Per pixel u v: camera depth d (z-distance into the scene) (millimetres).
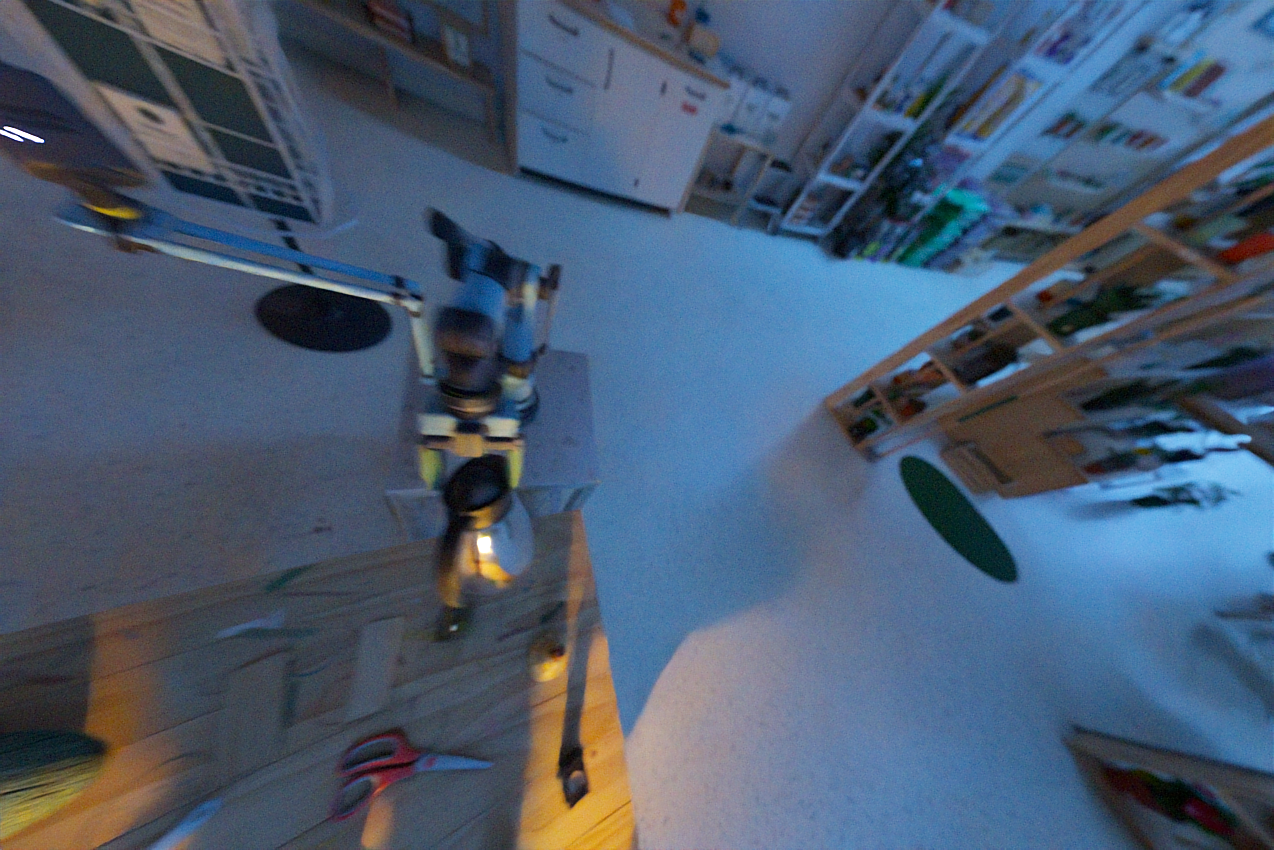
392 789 641
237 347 1596
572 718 747
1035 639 2394
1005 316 2691
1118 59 4394
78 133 461
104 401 1401
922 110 3654
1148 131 5337
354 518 1423
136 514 1285
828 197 4494
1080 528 3152
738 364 2773
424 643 722
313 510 1400
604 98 2603
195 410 1452
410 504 929
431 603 752
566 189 3048
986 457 3094
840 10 3169
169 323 1569
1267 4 4504
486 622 766
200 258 589
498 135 3021
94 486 1295
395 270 2042
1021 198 5589
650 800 1351
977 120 3820
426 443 430
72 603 1180
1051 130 4740
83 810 578
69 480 1290
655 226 3310
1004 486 2838
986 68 3942
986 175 5043
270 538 1333
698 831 1367
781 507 2208
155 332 1541
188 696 629
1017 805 1855
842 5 3152
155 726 613
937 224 4578
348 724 655
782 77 3358
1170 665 2662
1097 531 3200
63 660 622
